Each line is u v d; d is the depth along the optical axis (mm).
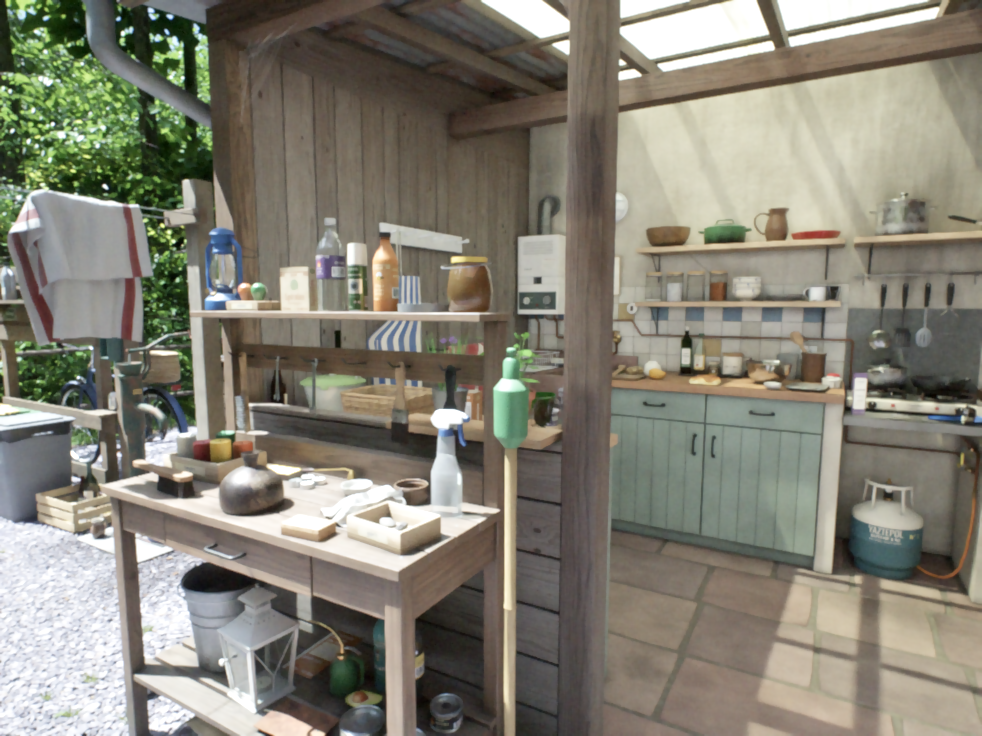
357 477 1760
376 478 1721
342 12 1896
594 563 1560
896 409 2849
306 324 2478
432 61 2982
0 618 2533
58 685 2071
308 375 2505
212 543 1502
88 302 1721
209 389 2125
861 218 3180
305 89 2400
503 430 1179
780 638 2360
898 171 3078
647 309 3810
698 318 3657
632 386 3277
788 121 3306
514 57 3036
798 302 3159
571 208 1493
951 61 2927
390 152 2868
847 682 2085
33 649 2291
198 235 2053
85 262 1706
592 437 1527
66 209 1652
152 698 2018
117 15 14067
